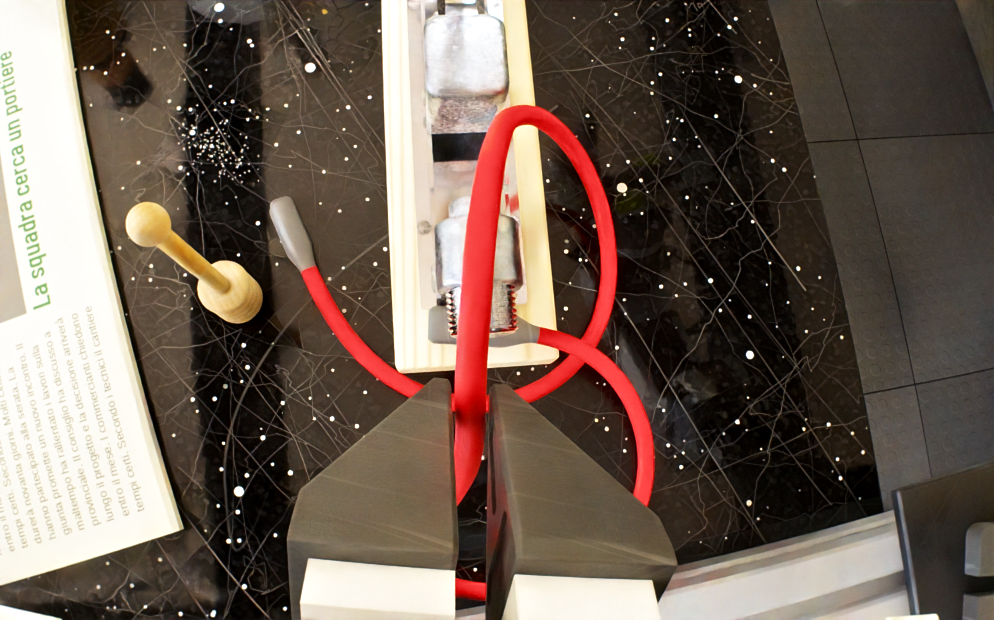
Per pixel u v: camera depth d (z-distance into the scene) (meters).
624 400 0.288
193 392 0.283
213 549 0.271
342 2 0.325
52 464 0.265
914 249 1.356
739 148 0.328
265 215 0.301
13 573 0.254
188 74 0.311
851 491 0.300
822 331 0.314
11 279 0.279
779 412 0.304
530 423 0.150
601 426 0.296
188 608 0.266
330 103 0.314
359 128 0.313
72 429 0.269
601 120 0.324
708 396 0.303
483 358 0.152
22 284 0.279
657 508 0.291
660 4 0.341
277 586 0.271
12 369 0.271
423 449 0.133
